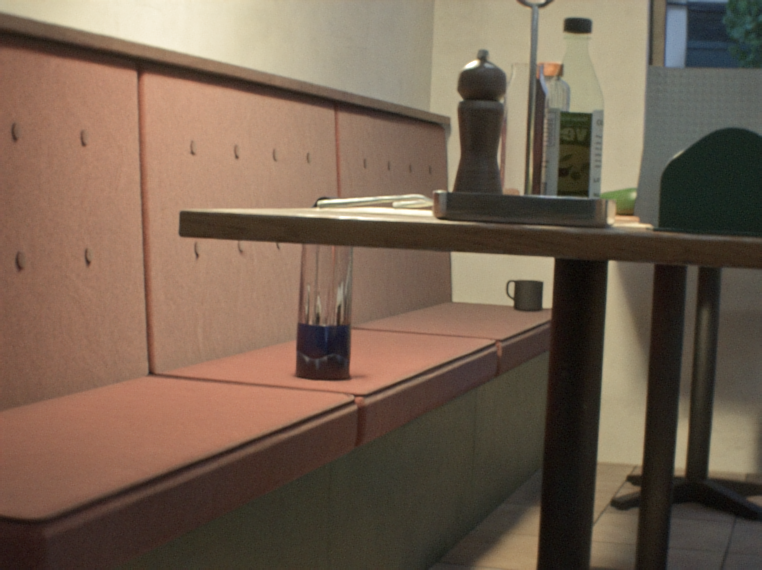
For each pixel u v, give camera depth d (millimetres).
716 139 1356
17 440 1777
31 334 2079
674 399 2742
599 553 3247
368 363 2774
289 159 3132
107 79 2327
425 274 4169
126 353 2372
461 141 1436
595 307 1672
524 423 3976
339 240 1406
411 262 4032
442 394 2864
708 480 3823
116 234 2349
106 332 2307
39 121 2114
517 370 3835
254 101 2944
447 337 3340
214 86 2749
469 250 1374
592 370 1676
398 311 3898
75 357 2205
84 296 2239
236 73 2814
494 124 1424
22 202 2064
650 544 2755
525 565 3119
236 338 2824
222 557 1954
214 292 2728
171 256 2550
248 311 2887
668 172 1362
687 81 1417
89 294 2255
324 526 2368
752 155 1355
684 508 3759
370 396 2413
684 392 4336
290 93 3162
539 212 1396
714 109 1417
